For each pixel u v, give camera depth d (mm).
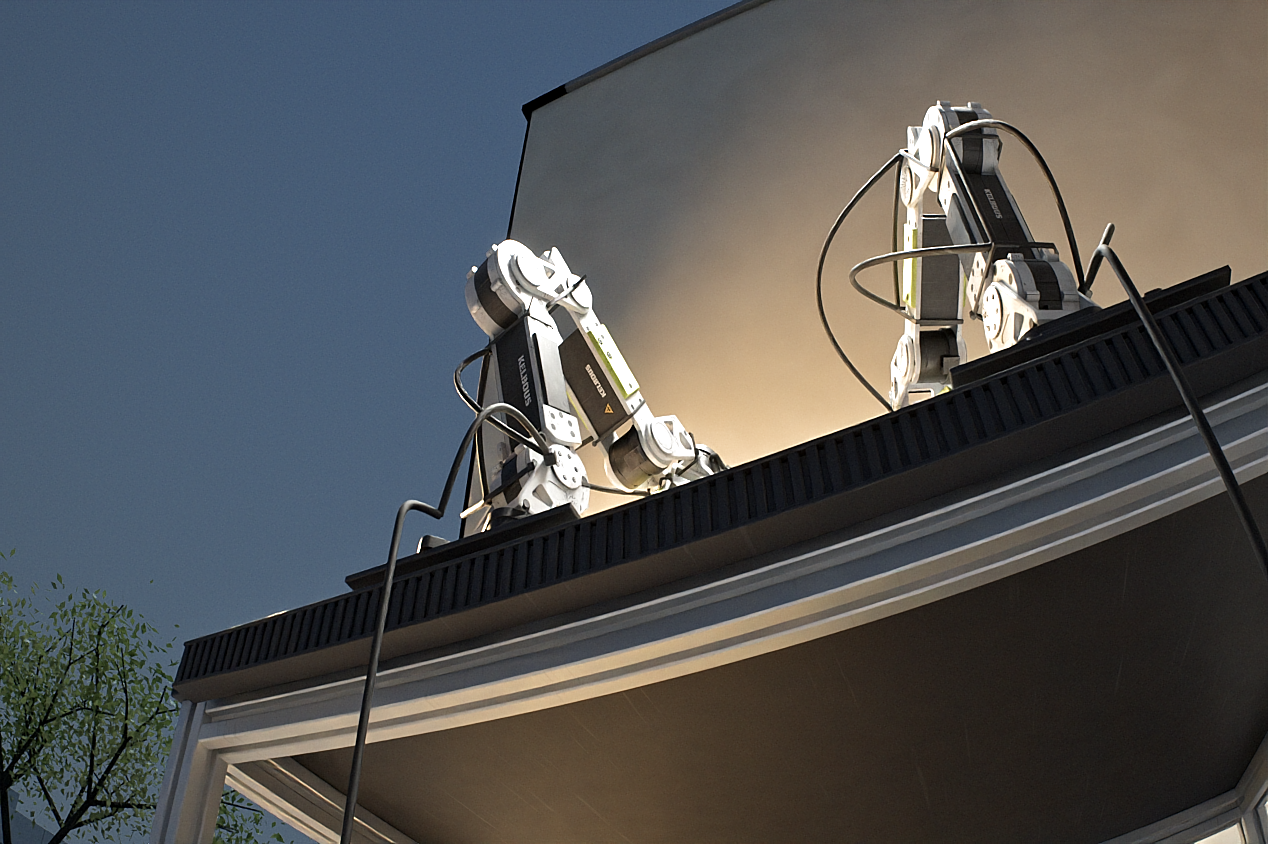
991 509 479
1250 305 406
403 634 580
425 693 584
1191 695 730
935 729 726
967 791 842
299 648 614
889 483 471
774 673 643
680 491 537
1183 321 426
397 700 592
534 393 854
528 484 756
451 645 601
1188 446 422
